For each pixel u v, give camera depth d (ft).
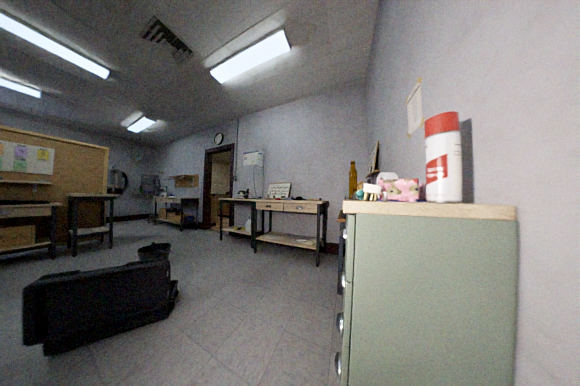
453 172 0.954
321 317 3.001
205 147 11.129
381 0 3.263
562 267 0.577
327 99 7.046
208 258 5.823
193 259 5.644
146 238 7.976
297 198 6.206
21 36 3.873
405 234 0.978
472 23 0.994
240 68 5.446
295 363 2.088
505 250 0.756
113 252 5.819
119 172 12.028
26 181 4.920
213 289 3.847
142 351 2.127
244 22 4.030
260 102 7.998
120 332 2.344
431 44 1.498
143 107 8.097
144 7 3.564
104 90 6.578
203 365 2.004
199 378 1.842
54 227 4.909
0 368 1.736
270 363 2.080
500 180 0.849
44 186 5.510
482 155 0.970
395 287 0.990
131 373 1.831
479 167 0.995
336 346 2.357
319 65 5.525
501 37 0.808
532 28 0.663
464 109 1.114
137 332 2.435
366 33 4.259
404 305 0.960
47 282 1.825
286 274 4.827
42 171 5.442
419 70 1.778
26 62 4.911
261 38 4.484
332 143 6.901
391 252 1.011
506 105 0.803
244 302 3.412
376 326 1.029
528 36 0.681
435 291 0.889
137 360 1.995
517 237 0.737
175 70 5.661
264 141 8.625
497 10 0.819
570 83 0.552
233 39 4.510
